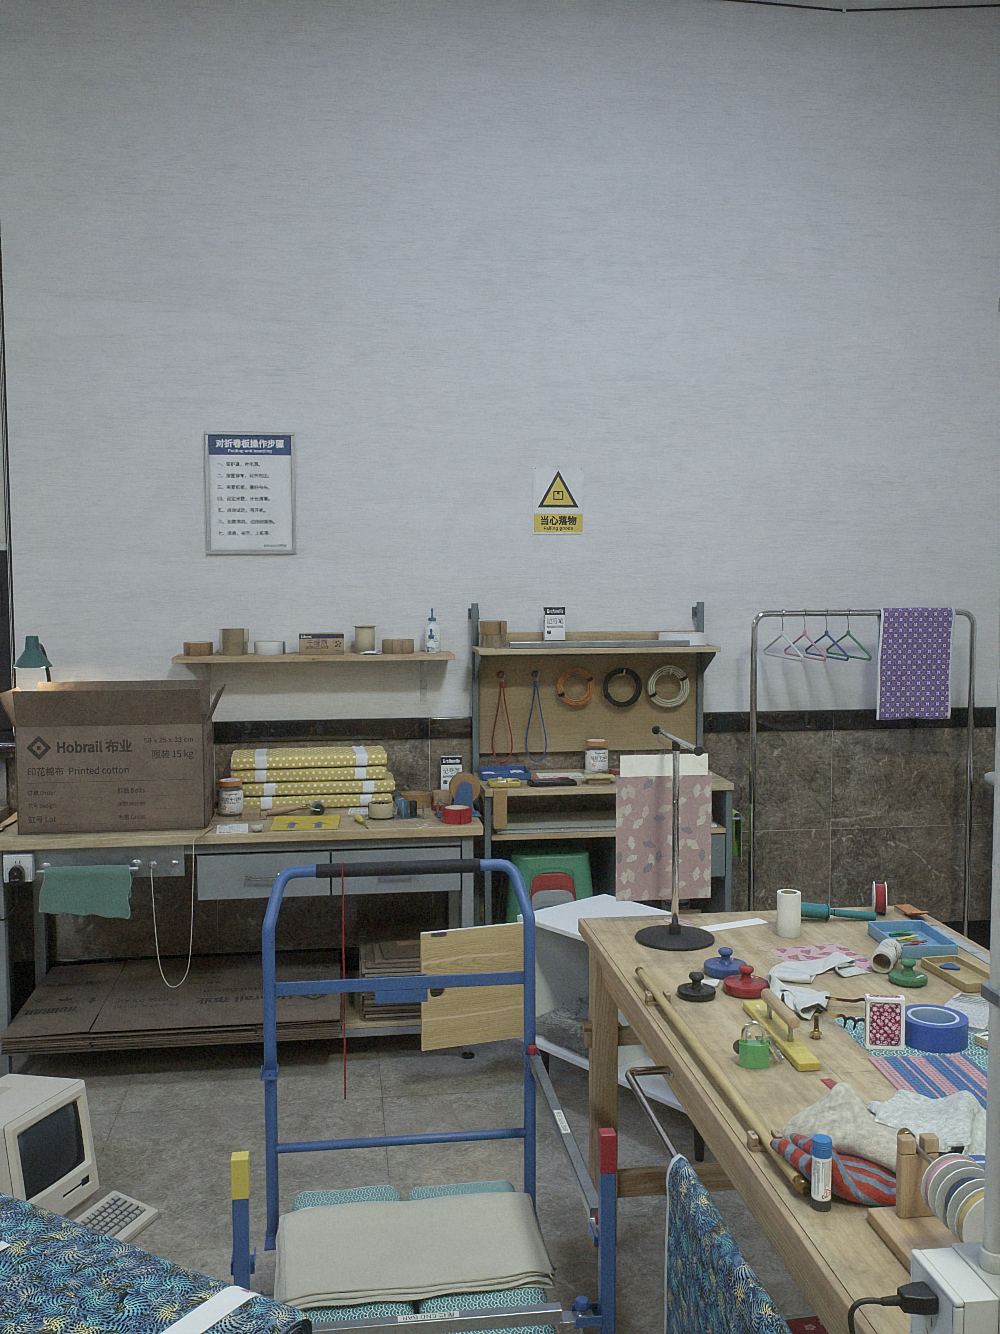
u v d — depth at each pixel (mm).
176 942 4569
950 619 4603
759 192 4673
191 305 4430
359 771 4348
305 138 4440
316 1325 1977
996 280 4823
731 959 2572
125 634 4483
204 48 4373
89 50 4323
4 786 4423
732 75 4628
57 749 3920
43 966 4426
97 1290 1502
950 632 4608
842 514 4809
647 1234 3031
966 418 4848
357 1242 2499
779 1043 2140
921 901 4950
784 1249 1708
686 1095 2185
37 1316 1453
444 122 4501
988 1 4737
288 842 3995
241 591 4527
